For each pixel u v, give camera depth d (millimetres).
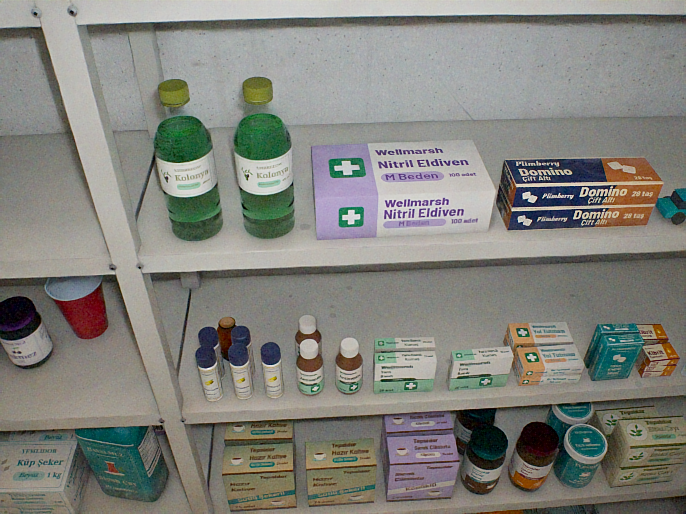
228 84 983
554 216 808
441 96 1020
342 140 992
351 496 1243
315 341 978
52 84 961
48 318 1150
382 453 1325
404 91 1010
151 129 988
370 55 967
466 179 794
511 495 1279
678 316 1160
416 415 1262
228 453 1195
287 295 1200
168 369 923
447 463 1183
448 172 806
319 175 799
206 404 1010
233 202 867
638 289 1215
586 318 1156
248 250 790
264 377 992
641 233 819
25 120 997
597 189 784
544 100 1036
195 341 1111
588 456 1217
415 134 1007
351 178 794
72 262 781
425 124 1032
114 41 925
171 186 746
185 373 1057
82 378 1047
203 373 966
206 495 1180
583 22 953
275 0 590
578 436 1251
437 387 1038
